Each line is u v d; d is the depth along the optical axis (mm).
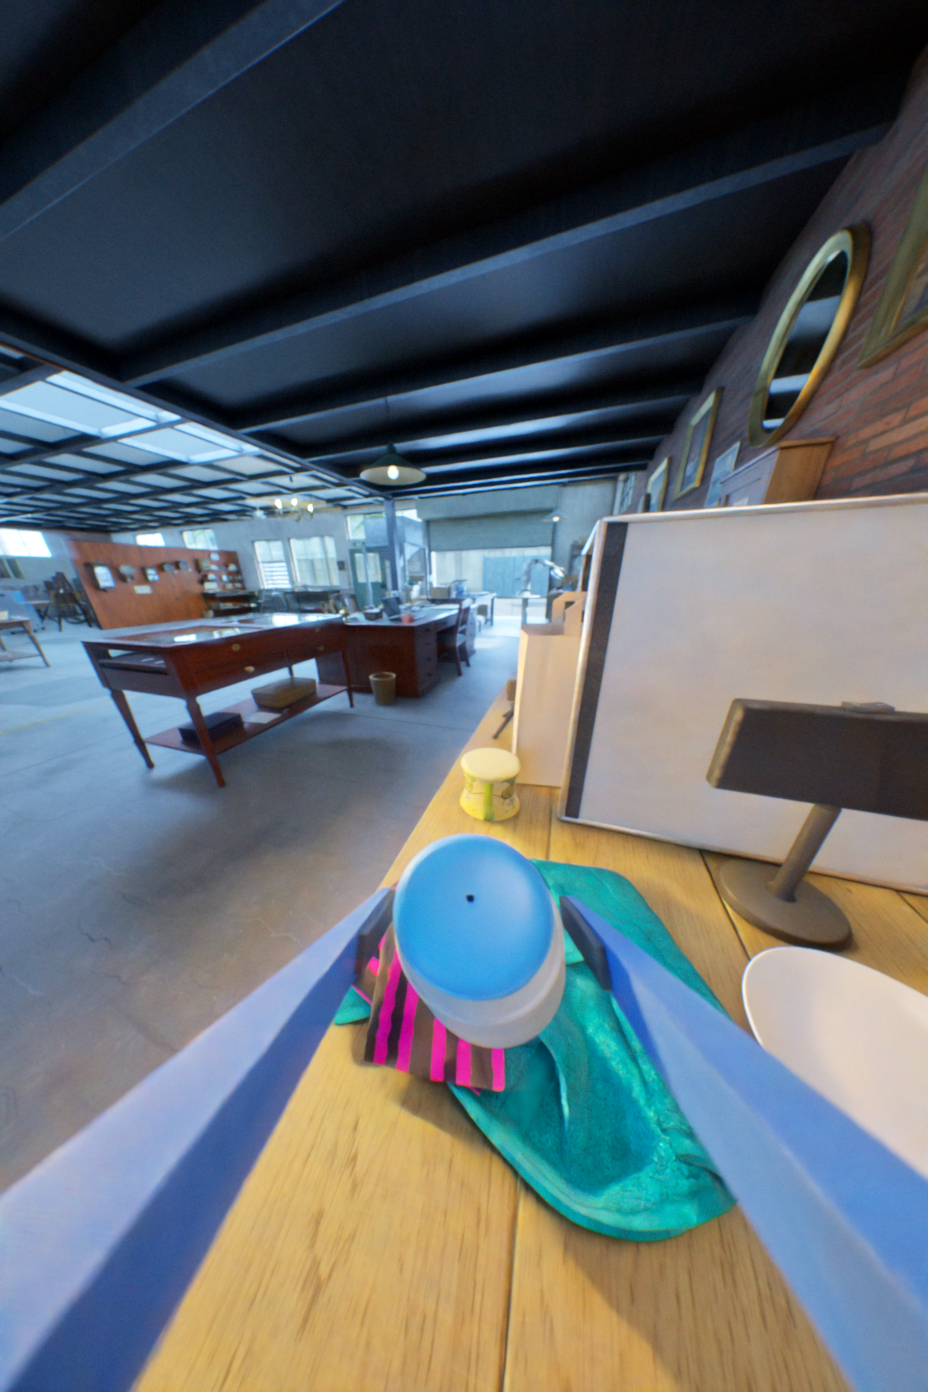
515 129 803
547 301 1310
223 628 1772
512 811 487
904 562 271
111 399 3129
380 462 1855
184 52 631
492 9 633
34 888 1062
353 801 1444
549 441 2649
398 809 1388
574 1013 261
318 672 2921
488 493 6509
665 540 316
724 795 390
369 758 1788
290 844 1216
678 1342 152
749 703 296
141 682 1428
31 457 4349
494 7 630
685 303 1335
